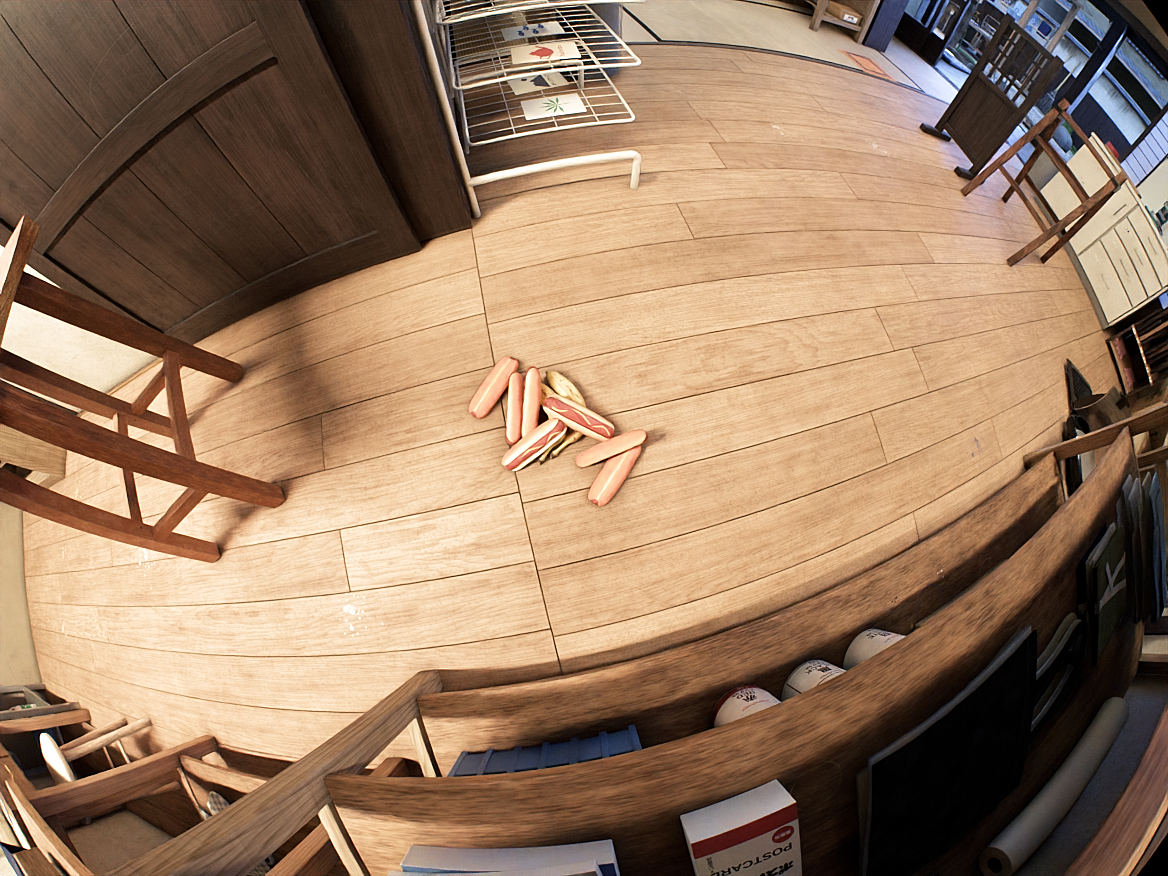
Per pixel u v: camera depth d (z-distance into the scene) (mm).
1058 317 904
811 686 497
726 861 223
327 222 767
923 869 198
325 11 331
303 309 937
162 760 435
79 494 828
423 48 492
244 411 872
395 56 468
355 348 898
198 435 861
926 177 1060
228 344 927
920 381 841
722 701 555
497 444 831
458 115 1119
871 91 1233
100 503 818
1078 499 324
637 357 869
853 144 1083
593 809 287
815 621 593
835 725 295
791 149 1054
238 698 686
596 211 975
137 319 710
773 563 754
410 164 720
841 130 1105
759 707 476
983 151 920
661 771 297
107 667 666
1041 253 998
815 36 1402
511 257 943
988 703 245
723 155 1035
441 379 873
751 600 738
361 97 525
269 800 212
